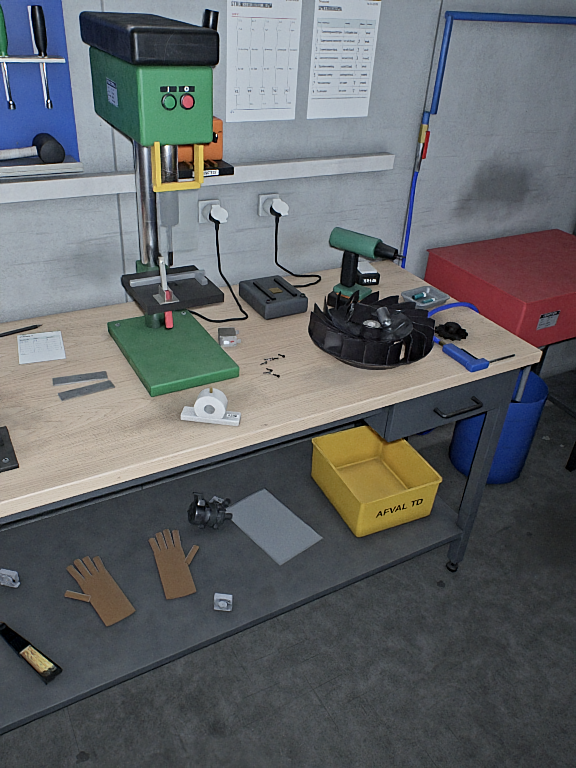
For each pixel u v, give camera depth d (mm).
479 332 1815
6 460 1214
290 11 1652
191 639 1706
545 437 2923
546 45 2116
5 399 1400
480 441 1938
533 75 2153
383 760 1672
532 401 2636
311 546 2009
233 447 1352
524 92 2170
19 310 1697
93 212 1663
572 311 2095
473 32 1953
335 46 1759
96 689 1583
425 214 2227
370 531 2056
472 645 1979
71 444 1286
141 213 1492
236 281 1984
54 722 1700
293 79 1747
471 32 1950
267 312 1777
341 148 1930
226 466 2304
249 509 2124
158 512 2090
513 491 2595
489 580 2199
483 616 2072
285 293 1833
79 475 1211
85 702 1751
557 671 1922
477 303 2127
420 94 1971
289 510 2135
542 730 1767
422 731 1742
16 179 1523
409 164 2085
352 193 2032
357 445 2320
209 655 1892
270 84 1723
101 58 1319
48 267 1678
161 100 1196
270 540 2016
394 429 1614
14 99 1440
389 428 1609
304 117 1820
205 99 1235
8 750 1634
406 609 2075
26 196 1527
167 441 1313
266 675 1851
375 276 2024
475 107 2100
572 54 2190
